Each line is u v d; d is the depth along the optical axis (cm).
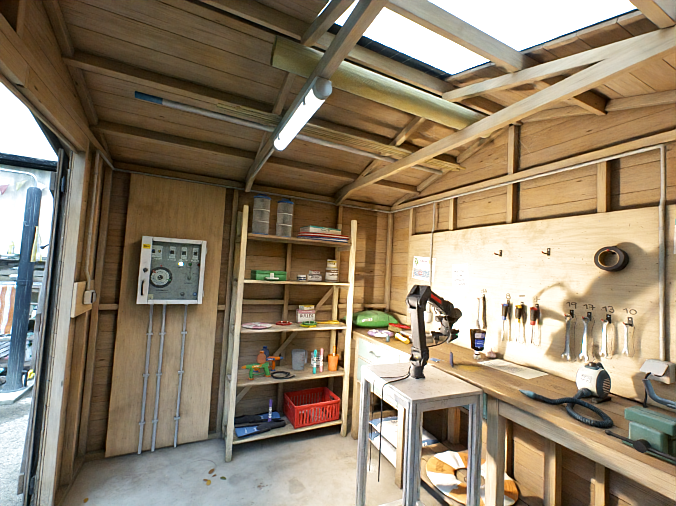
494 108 188.0
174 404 228.0
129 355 216.6
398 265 309.8
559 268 169.0
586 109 157.5
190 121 188.9
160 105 175.6
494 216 215.2
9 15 95.0
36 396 152.9
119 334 214.3
